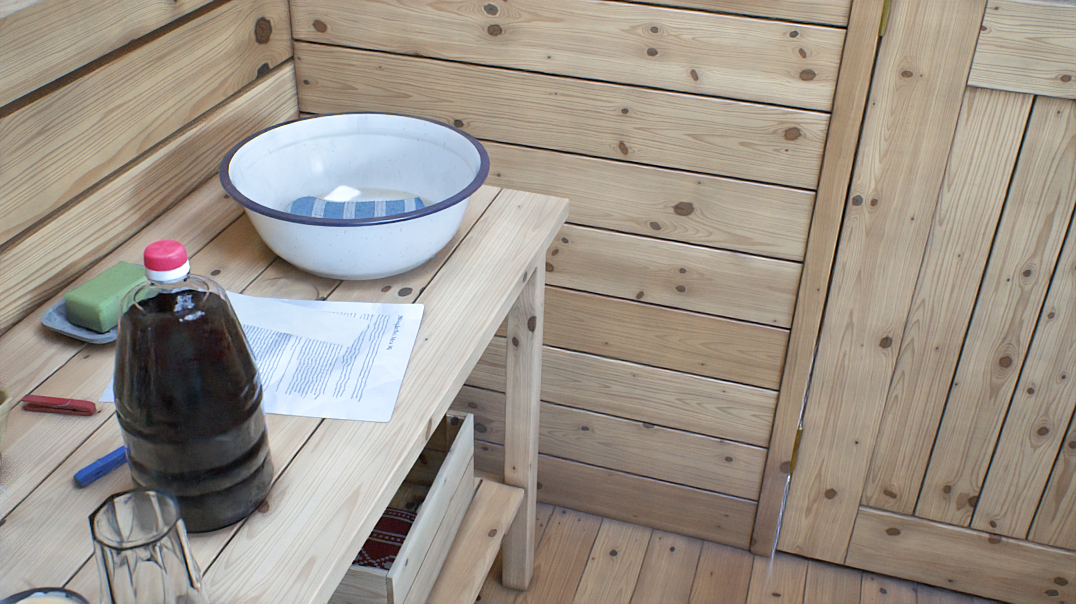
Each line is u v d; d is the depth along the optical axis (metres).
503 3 1.535
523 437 1.647
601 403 1.851
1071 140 1.410
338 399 1.087
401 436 1.041
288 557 0.901
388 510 1.605
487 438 1.971
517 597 1.815
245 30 1.534
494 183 1.691
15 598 0.712
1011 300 1.548
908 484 1.763
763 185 1.560
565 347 1.813
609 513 1.977
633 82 1.538
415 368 1.137
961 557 1.797
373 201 1.419
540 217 1.441
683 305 1.702
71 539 0.910
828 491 1.809
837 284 1.609
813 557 1.892
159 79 1.360
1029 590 1.790
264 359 1.141
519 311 1.528
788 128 1.504
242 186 1.323
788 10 1.422
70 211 1.243
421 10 1.578
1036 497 1.703
